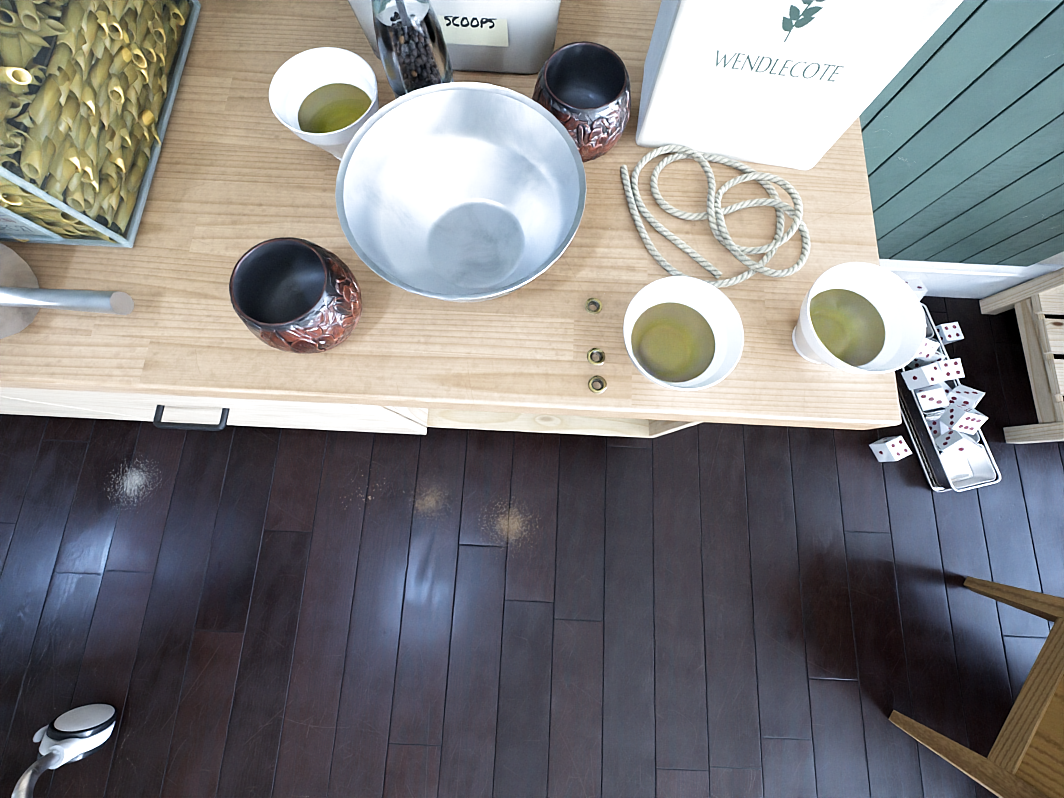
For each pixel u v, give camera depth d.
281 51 0.389
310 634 0.936
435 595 0.957
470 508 0.999
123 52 0.322
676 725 0.910
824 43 0.273
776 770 0.895
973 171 0.704
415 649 0.933
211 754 0.884
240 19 0.397
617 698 0.919
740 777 0.891
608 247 0.352
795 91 0.304
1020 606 0.865
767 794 0.886
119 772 0.874
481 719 0.906
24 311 0.321
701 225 0.358
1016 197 0.760
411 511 0.995
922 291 1.025
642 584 0.970
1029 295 1.019
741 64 0.292
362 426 0.814
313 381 0.323
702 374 0.297
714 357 0.300
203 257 0.344
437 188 0.342
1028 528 1.011
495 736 0.900
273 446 1.022
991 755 0.737
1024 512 1.019
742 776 0.892
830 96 0.304
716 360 0.297
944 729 0.917
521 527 0.992
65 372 0.322
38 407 0.756
